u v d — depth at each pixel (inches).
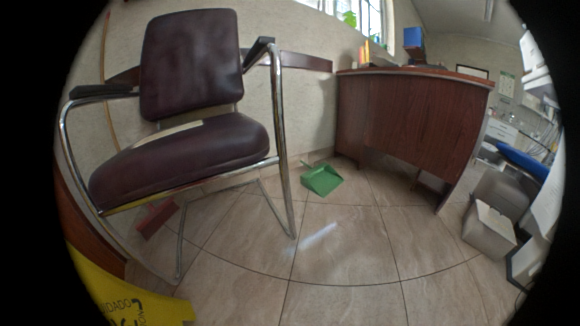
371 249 16.94
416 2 35.72
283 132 10.59
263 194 28.82
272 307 9.81
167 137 6.93
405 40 46.00
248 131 8.68
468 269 8.19
